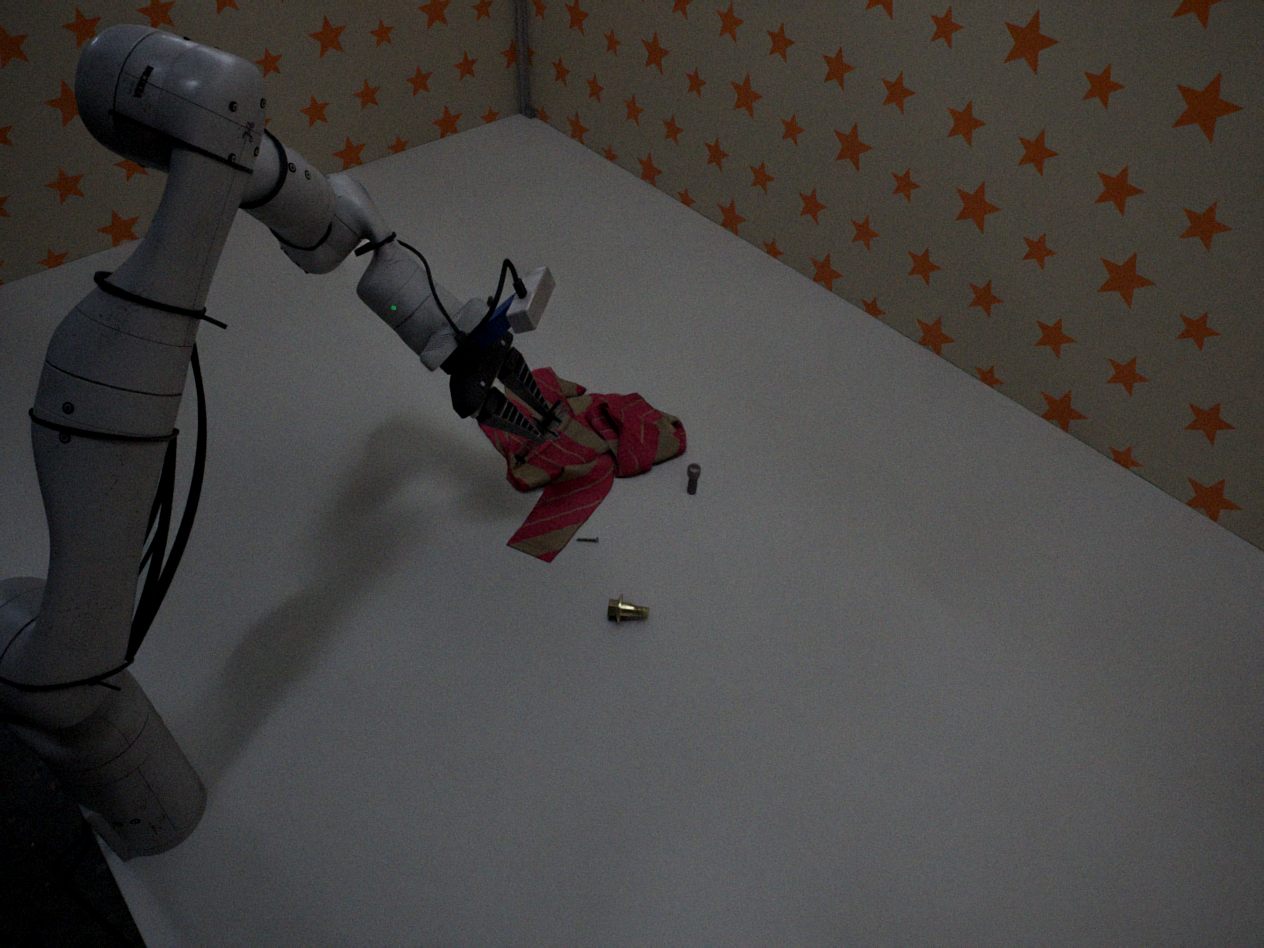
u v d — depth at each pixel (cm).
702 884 88.1
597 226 170.5
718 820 92.6
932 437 132.9
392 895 86.6
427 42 179.2
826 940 84.8
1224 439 116.9
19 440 127.6
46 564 112.6
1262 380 110.0
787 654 106.5
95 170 153.0
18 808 173.2
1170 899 88.0
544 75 192.6
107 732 75.7
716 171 166.3
